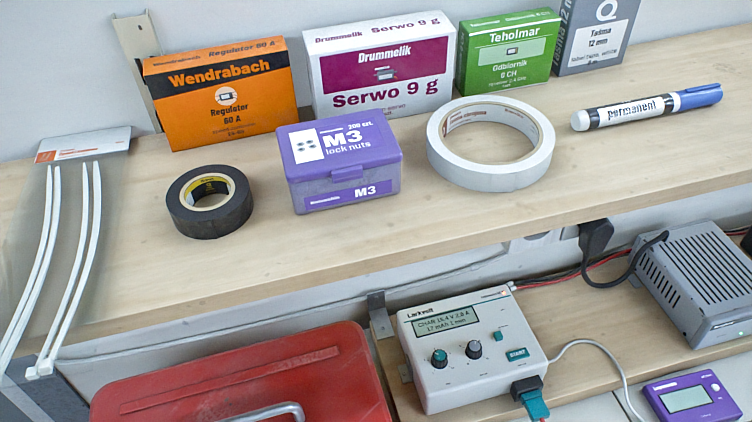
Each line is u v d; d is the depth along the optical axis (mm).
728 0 572
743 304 676
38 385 697
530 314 749
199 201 427
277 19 461
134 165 460
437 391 623
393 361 708
